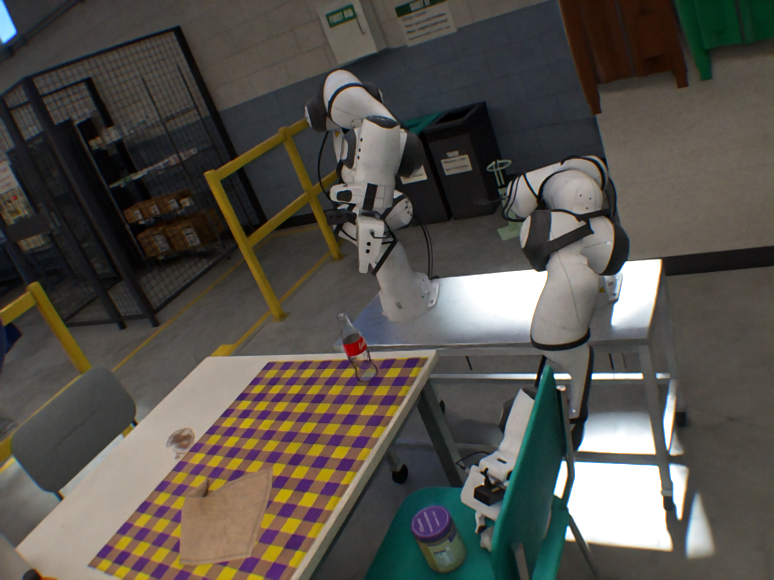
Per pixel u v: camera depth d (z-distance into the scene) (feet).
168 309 15.531
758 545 4.546
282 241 17.259
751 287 7.692
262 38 15.170
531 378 6.693
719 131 7.349
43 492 9.363
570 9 7.054
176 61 16.710
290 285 13.873
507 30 12.590
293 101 15.830
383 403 4.166
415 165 4.228
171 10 15.827
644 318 4.651
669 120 7.564
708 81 7.089
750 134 7.188
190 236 17.977
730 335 7.030
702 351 6.982
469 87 13.653
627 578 4.798
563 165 4.615
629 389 6.901
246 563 3.214
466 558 3.890
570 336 3.634
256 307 13.406
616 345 4.586
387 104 14.752
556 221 3.711
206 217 18.154
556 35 12.217
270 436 4.277
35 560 3.816
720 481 5.283
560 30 12.126
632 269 5.364
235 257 17.546
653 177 8.060
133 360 13.221
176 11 15.779
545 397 3.241
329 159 16.355
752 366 6.422
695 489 5.324
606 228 3.724
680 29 6.910
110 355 14.050
